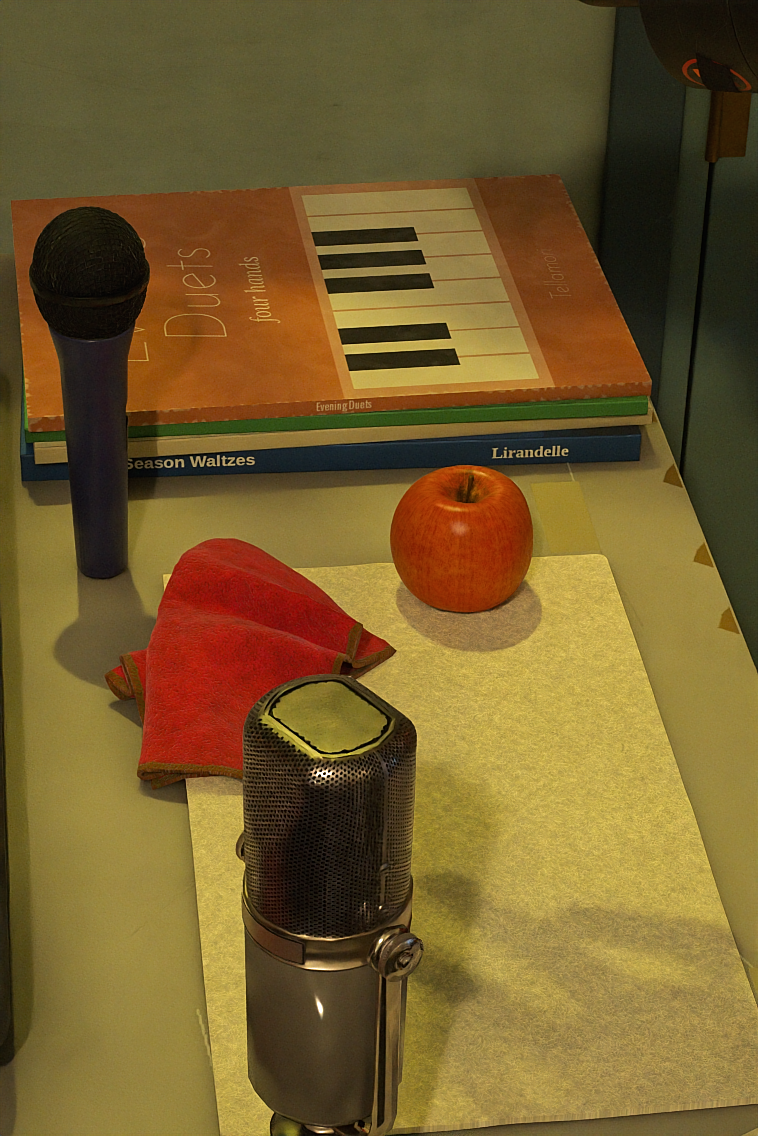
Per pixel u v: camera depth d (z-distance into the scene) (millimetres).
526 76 1712
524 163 1747
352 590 1232
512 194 1481
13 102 1680
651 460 1336
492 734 1147
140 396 1298
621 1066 989
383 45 1689
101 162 1710
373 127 1720
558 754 1137
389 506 1297
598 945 1042
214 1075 981
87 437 1196
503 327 1360
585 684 1178
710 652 1206
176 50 1674
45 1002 1016
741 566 1948
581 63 1712
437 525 1188
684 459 1891
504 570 1195
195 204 1463
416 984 1022
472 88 1712
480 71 1706
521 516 1200
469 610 1209
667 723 1163
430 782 1117
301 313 1368
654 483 1319
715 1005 1016
